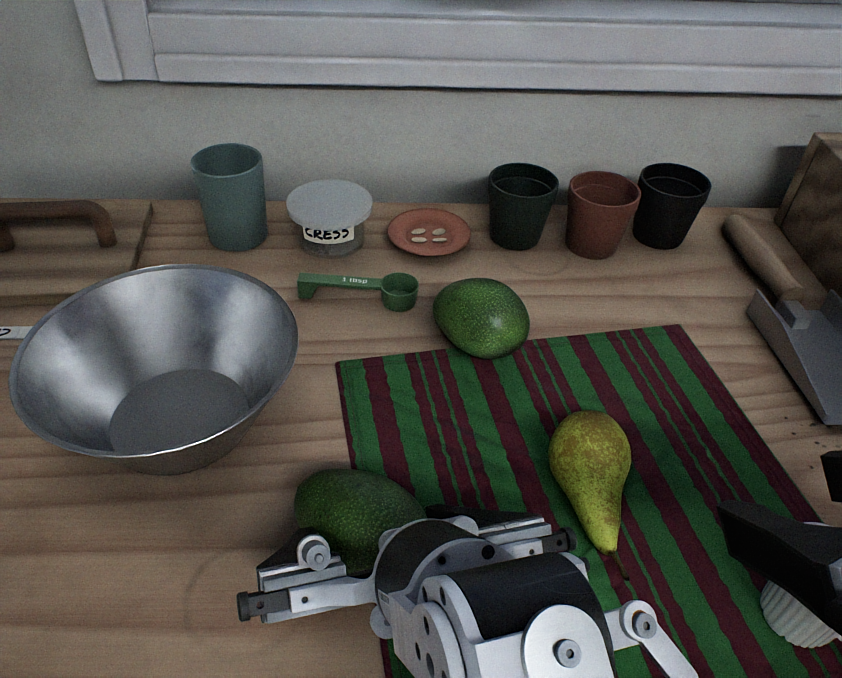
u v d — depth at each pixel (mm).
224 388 571
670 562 468
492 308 557
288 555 356
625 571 447
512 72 713
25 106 745
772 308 627
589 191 735
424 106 755
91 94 737
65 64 715
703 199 699
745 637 431
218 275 564
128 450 522
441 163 802
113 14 673
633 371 603
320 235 691
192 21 679
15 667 406
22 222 723
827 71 720
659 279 704
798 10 728
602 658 217
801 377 583
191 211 773
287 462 521
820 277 706
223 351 578
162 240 730
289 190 822
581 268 714
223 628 426
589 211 682
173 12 682
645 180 743
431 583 244
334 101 749
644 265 721
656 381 594
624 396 580
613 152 797
